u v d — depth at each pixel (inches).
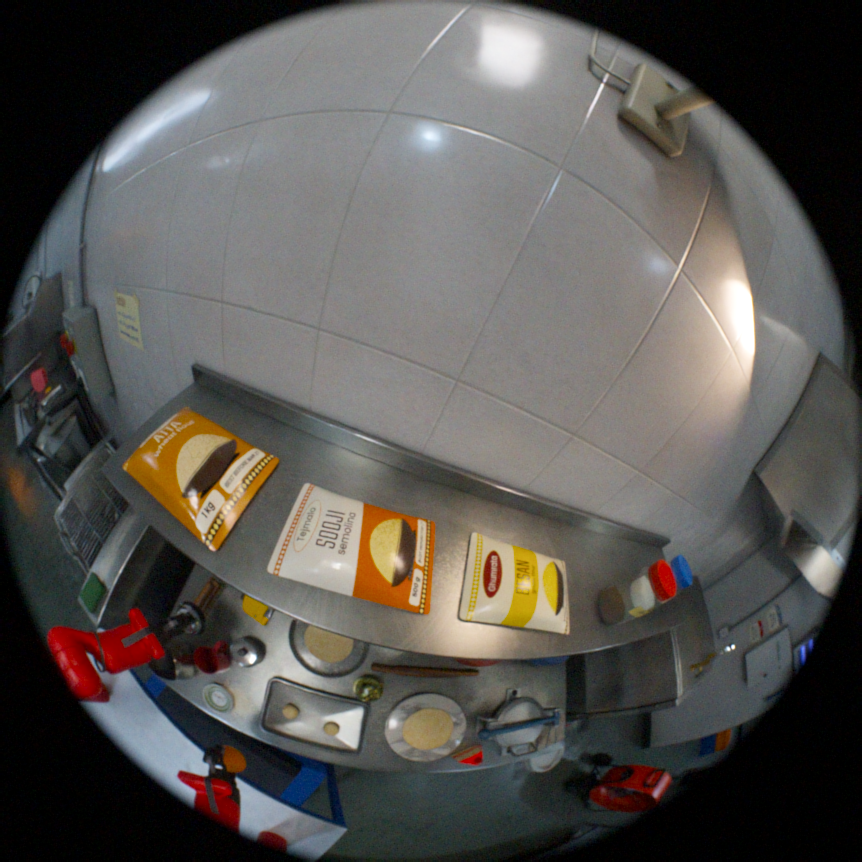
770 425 8.30
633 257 7.05
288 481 12.65
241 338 12.34
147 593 12.33
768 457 9.42
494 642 9.77
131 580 10.20
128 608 8.48
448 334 11.24
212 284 10.02
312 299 10.73
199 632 11.17
